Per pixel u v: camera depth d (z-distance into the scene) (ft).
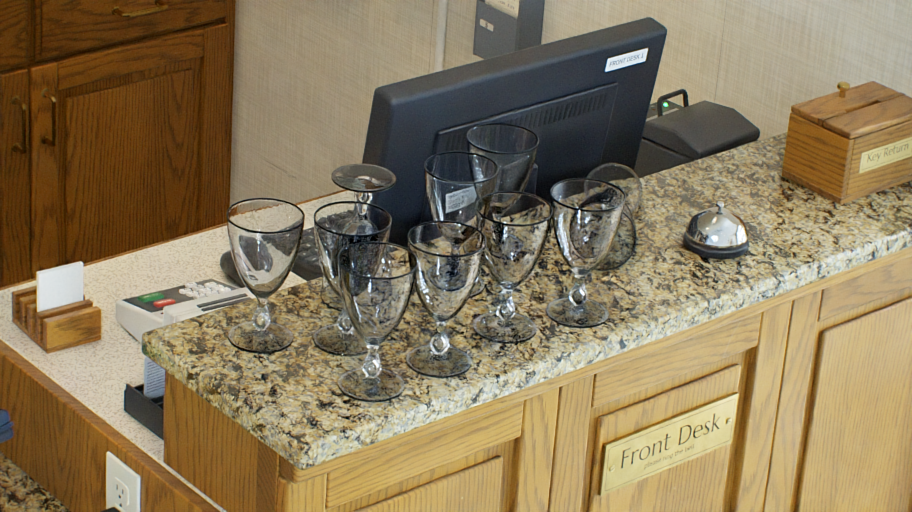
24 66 15.180
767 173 11.318
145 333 9.607
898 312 11.390
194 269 11.371
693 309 10.097
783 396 11.027
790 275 10.439
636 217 10.814
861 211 11.018
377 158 10.441
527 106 10.841
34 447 10.549
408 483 9.671
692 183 11.168
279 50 15.823
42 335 10.620
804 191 11.169
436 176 9.801
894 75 11.878
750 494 11.152
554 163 11.159
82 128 15.578
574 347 9.726
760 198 11.072
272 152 16.164
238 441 9.380
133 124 15.830
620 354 10.089
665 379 10.420
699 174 11.260
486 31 13.885
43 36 15.107
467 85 10.521
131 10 15.462
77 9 15.192
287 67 15.799
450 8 14.376
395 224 10.699
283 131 16.007
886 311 11.323
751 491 11.148
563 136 11.097
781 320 10.797
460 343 9.695
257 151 16.298
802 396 11.123
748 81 12.645
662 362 10.362
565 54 10.857
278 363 9.461
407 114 10.368
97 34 15.363
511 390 9.544
